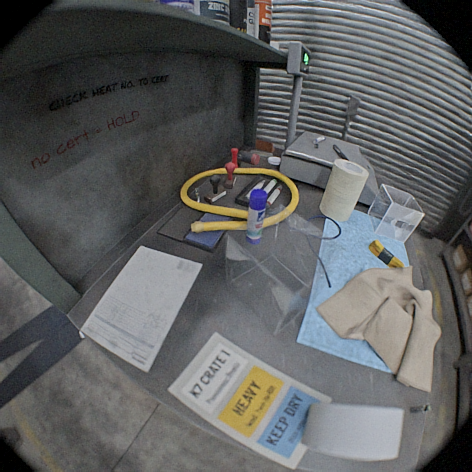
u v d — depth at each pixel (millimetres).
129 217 419
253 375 232
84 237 325
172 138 444
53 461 432
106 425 677
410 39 656
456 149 984
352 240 405
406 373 187
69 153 240
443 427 461
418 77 840
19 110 139
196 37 201
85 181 288
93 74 206
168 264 367
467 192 1138
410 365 192
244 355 254
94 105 239
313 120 1650
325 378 222
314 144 542
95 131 265
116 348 252
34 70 127
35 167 197
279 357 250
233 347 262
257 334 276
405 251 378
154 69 299
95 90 226
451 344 833
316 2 813
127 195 391
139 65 266
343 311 288
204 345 265
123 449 600
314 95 1472
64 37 83
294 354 252
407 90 977
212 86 481
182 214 468
